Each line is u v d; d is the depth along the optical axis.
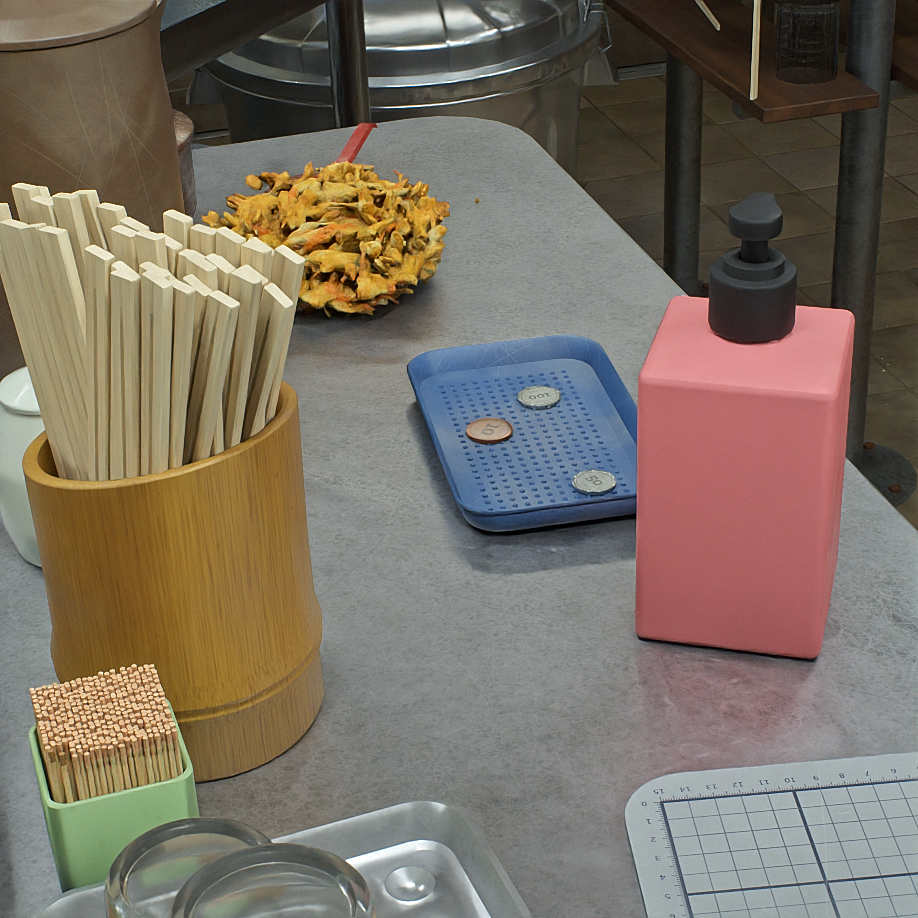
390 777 0.732
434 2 2.389
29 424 0.833
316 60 2.358
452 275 1.129
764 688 0.771
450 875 0.673
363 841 0.680
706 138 3.976
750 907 0.658
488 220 1.199
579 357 1.018
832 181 3.747
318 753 0.746
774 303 0.736
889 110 4.083
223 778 0.735
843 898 0.660
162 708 0.663
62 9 0.902
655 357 0.752
